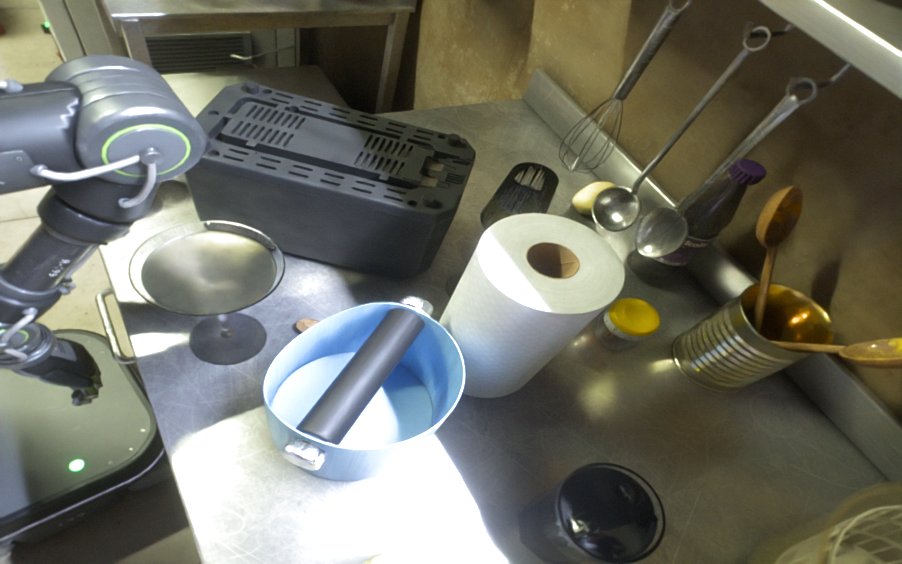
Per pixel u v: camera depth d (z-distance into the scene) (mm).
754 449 671
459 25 1143
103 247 656
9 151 395
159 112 423
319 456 434
